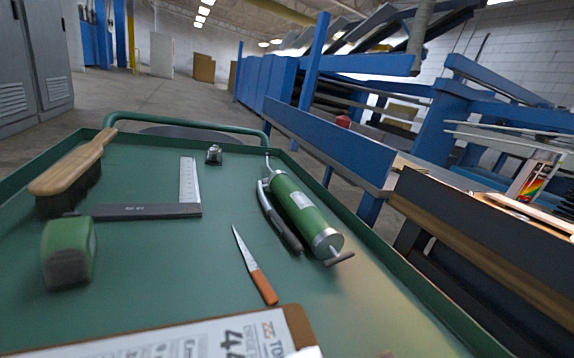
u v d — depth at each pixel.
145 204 0.409
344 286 0.353
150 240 0.349
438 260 0.599
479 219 0.430
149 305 0.259
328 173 2.033
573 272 0.326
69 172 0.352
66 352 0.200
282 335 0.257
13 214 0.335
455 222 0.466
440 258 0.595
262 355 0.233
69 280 0.246
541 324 0.427
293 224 0.481
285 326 0.267
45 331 0.215
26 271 0.262
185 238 0.370
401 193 0.582
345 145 0.785
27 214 0.341
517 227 0.381
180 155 0.687
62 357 0.196
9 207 0.345
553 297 0.342
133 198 0.437
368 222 0.726
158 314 0.252
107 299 0.254
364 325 0.298
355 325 0.295
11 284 0.246
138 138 0.682
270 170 0.646
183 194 0.479
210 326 0.248
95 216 0.353
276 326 0.265
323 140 0.906
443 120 2.572
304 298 0.315
